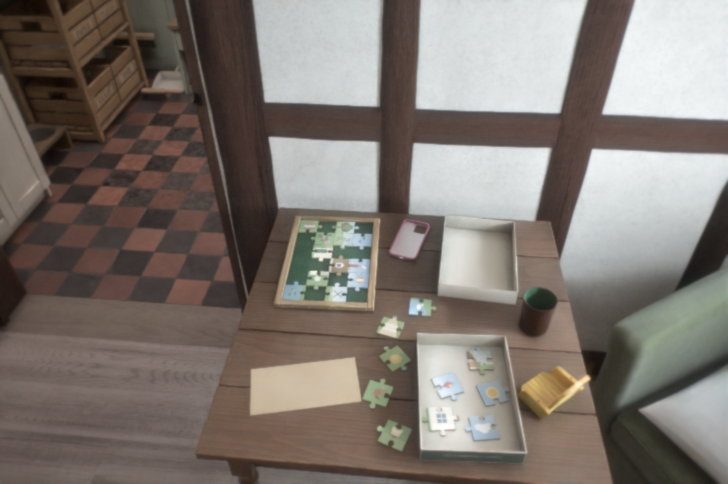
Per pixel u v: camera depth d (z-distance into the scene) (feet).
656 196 5.119
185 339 7.284
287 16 4.389
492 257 4.860
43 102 10.684
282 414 3.733
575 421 3.677
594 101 4.577
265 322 4.336
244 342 4.190
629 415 4.829
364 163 5.192
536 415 3.712
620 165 4.950
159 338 7.299
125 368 6.950
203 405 6.547
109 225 9.059
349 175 5.293
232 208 5.666
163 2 12.467
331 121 4.927
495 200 5.317
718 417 4.331
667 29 4.181
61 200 9.577
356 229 5.128
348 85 4.711
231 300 7.798
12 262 8.417
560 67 4.441
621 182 5.060
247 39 4.522
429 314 4.366
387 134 4.955
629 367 4.521
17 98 10.484
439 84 4.628
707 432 4.282
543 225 5.193
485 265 4.785
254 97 4.847
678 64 4.338
